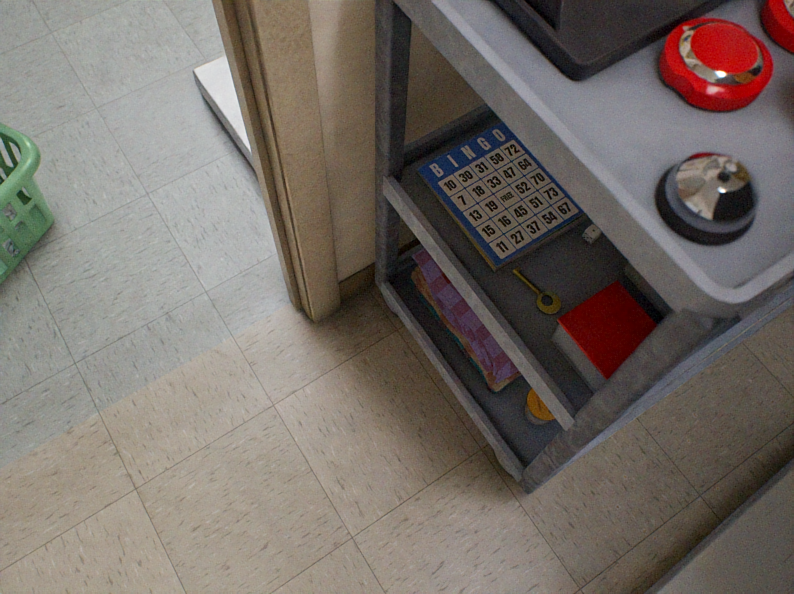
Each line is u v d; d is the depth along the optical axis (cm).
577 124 64.2
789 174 61.9
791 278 60.6
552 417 120.7
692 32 65.1
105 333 149.4
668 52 65.3
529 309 97.7
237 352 147.8
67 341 148.5
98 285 154.4
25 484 135.5
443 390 144.5
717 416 142.6
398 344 148.9
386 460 138.1
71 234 160.0
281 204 114.1
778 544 109.3
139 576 128.5
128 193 165.0
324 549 130.8
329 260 131.0
